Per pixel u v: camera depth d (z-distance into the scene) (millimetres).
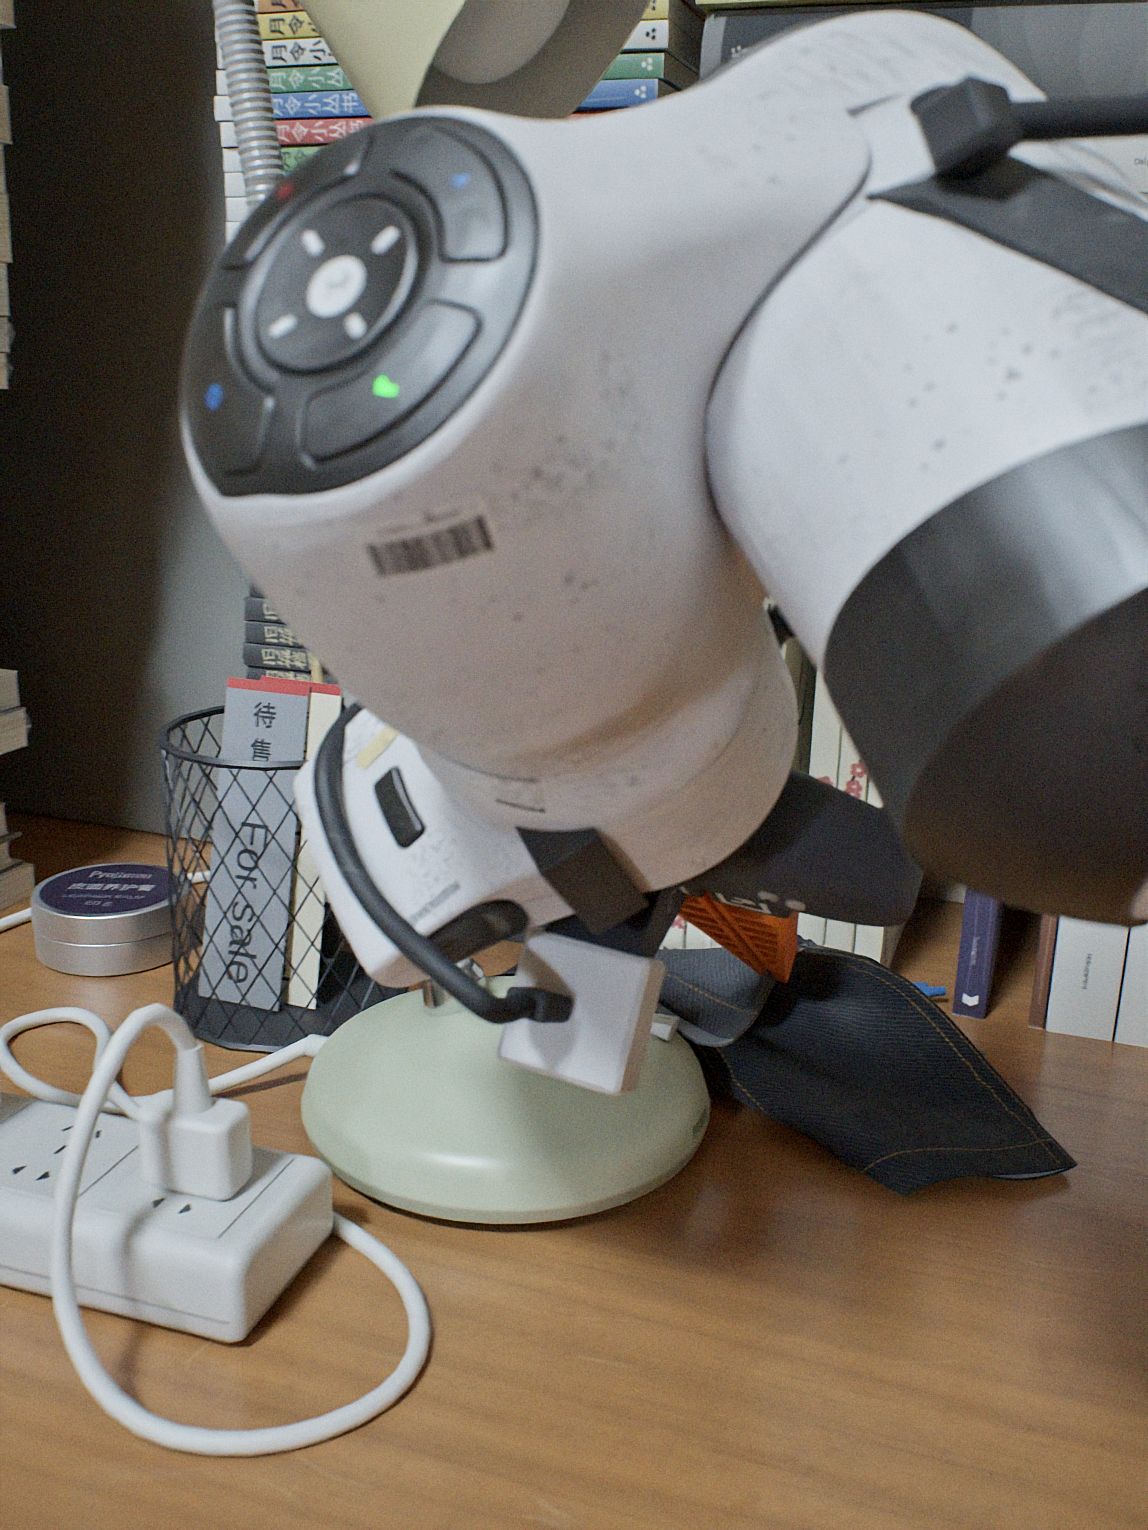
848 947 648
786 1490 368
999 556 207
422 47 395
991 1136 527
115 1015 618
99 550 828
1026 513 206
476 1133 474
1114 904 223
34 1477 364
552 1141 473
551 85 490
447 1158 468
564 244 215
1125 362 211
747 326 249
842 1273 457
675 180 229
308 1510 357
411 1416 390
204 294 243
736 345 252
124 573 824
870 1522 358
